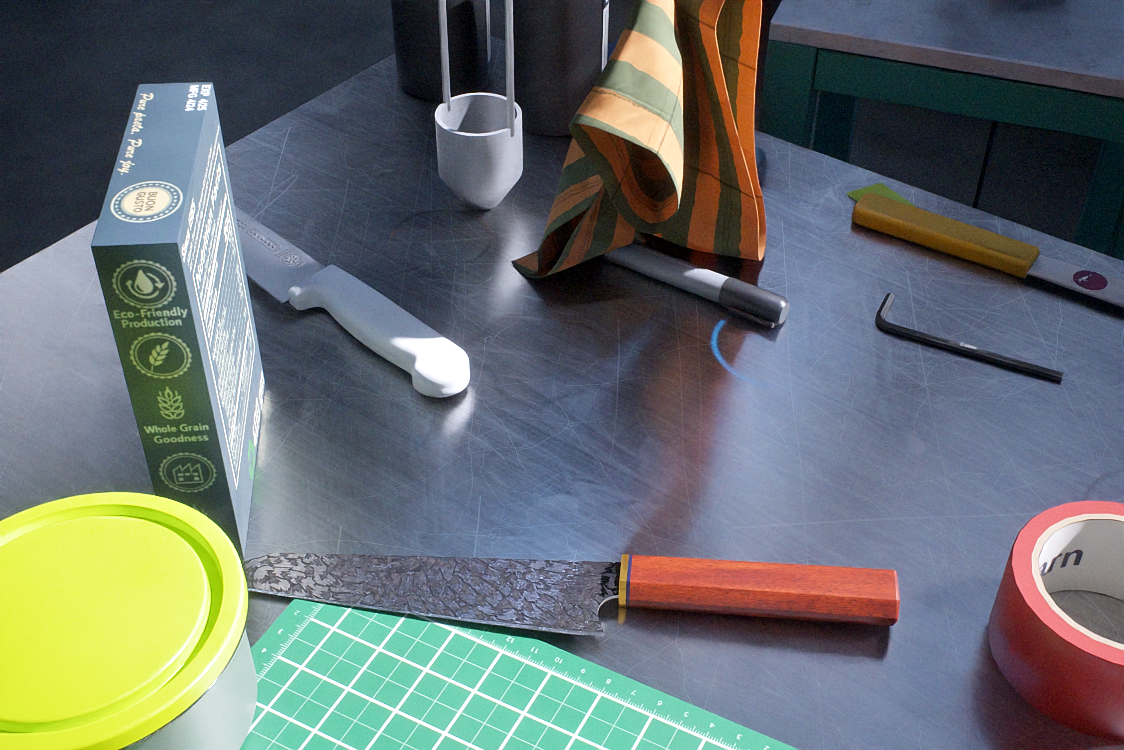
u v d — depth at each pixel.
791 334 0.822
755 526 0.702
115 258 0.561
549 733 0.602
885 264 0.878
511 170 0.894
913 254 0.887
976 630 0.652
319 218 0.912
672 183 0.802
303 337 0.816
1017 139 2.754
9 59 2.969
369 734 0.601
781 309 0.818
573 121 0.731
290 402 0.771
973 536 0.698
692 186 0.846
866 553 0.689
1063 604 0.665
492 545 0.690
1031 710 0.618
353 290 0.818
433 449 0.743
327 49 3.019
